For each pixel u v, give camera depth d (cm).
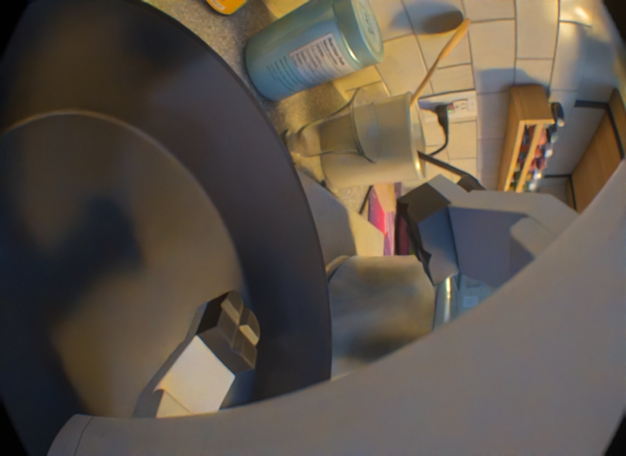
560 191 52.9
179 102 7.9
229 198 11.3
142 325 8.1
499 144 46.7
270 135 9.6
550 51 20.1
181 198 10.1
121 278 7.6
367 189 51.3
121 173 7.7
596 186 30.8
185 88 7.6
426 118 45.2
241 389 12.2
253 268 12.8
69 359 5.1
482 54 27.6
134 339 7.7
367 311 17.1
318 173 36.0
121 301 7.5
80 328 5.8
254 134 9.5
